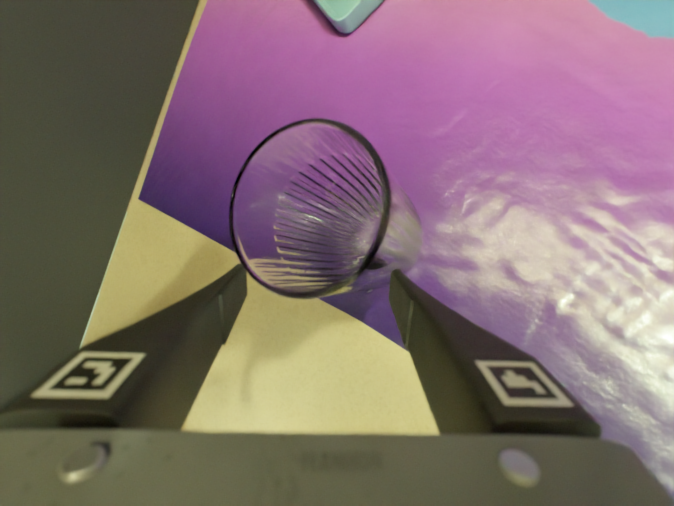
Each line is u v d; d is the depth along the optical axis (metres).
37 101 0.307
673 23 0.211
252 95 0.347
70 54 0.313
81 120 0.341
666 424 0.202
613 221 0.218
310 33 0.322
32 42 0.289
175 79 0.397
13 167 0.312
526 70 0.244
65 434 0.055
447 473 0.051
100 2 0.315
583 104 0.228
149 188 0.403
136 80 0.368
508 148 0.246
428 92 0.272
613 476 0.053
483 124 0.254
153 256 0.394
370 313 0.281
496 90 0.251
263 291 0.328
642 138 0.214
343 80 0.305
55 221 0.358
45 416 0.064
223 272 0.350
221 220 0.354
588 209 0.224
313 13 0.322
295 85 0.326
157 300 0.387
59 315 0.402
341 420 0.287
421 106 0.274
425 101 0.273
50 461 0.050
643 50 0.217
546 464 0.054
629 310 0.212
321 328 0.300
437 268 0.261
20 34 0.281
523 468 0.052
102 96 0.347
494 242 0.246
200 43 0.382
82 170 0.360
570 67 0.233
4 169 0.307
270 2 0.344
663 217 0.208
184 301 0.115
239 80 0.355
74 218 0.373
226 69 0.364
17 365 0.386
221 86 0.365
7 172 0.310
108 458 0.051
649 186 0.211
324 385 0.295
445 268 0.259
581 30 0.231
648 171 0.212
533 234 0.236
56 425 0.065
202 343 0.109
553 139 0.234
